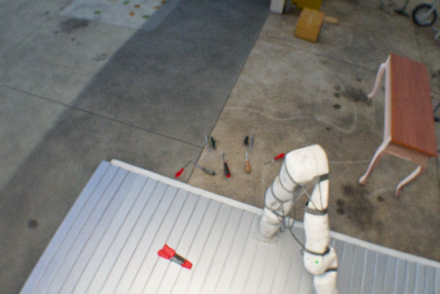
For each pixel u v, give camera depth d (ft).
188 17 12.993
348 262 4.780
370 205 8.168
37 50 11.314
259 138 9.303
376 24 13.926
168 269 4.625
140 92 10.153
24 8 13.276
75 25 12.379
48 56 11.103
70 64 10.856
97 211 5.056
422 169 7.223
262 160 8.844
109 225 4.971
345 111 10.214
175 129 9.318
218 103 10.047
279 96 10.413
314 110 10.136
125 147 8.829
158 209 5.158
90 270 4.475
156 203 5.220
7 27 12.304
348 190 8.415
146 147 8.872
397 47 12.899
